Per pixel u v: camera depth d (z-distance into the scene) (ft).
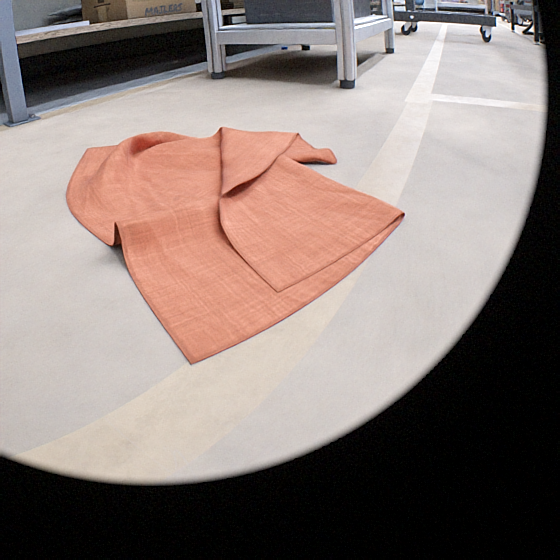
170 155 1.646
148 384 0.518
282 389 0.447
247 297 0.739
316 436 0.304
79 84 4.149
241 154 1.490
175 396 0.479
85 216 1.233
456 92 1.950
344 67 2.518
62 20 4.869
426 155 1.221
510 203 0.666
